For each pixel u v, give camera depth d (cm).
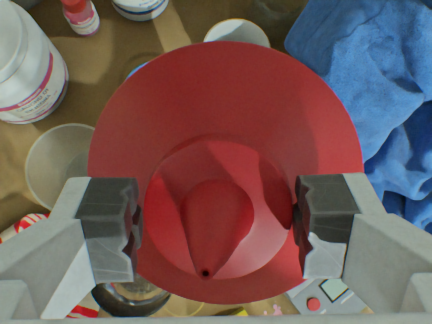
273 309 51.9
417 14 36.6
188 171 10.1
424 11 36.4
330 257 9.2
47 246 7.9
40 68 43.5
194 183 10.2
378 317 5.5
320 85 11.9
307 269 9.3
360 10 39.1
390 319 5.4
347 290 50.8
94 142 12.6
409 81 39.0
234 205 9.4
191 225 8.8
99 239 8.8
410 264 7.6
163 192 10.3
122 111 12.0
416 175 45.4
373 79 38.3
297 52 43.8
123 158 11.8
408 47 37.6
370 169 47.0
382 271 8.3
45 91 46.9
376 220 8.3
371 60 38.6
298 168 11.0
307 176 9.7
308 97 11.6
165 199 10.3
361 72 38.2
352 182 9.4
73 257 8.6
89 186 9.4
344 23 39.0
